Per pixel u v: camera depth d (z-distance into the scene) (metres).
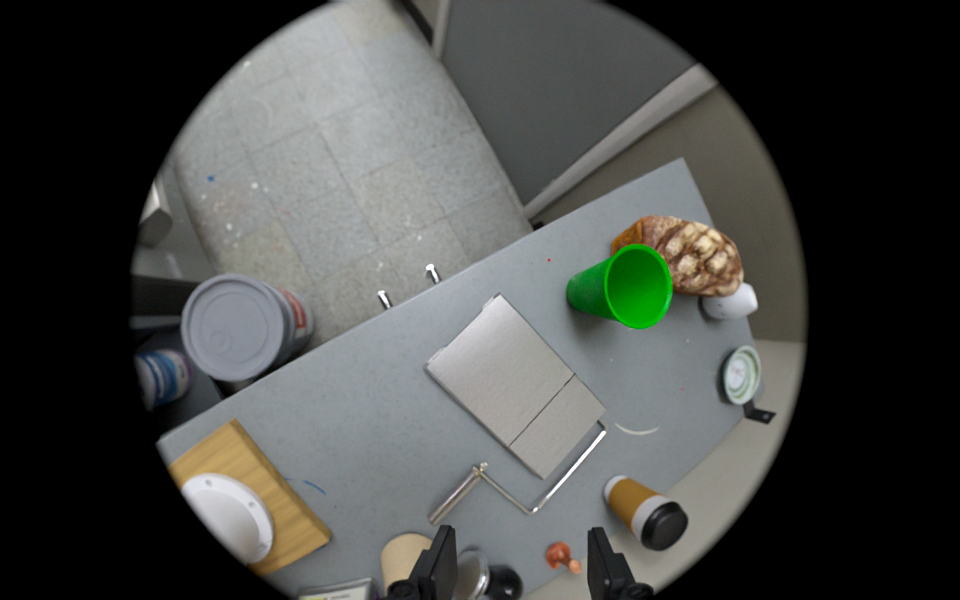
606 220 0.393
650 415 0.409
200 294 0.752
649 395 0.408
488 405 0.335
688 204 0.424
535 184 1.144
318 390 0.322
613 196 0.395
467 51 1.036
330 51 1.146
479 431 0.359
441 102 1.247
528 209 1.260
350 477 0.329
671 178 0.417
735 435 0.438
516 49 0.823
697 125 0.512
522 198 1.286
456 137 1.261
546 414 0.349
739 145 0.455
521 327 0.342
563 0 0.578
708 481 0.396
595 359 0.390
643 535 0.298
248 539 0.254
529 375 0.345
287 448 0.315
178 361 0.790
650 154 0.648
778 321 0.543
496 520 0.364
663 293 0.296
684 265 0.301
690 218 0.424
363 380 0.332
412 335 0.343
